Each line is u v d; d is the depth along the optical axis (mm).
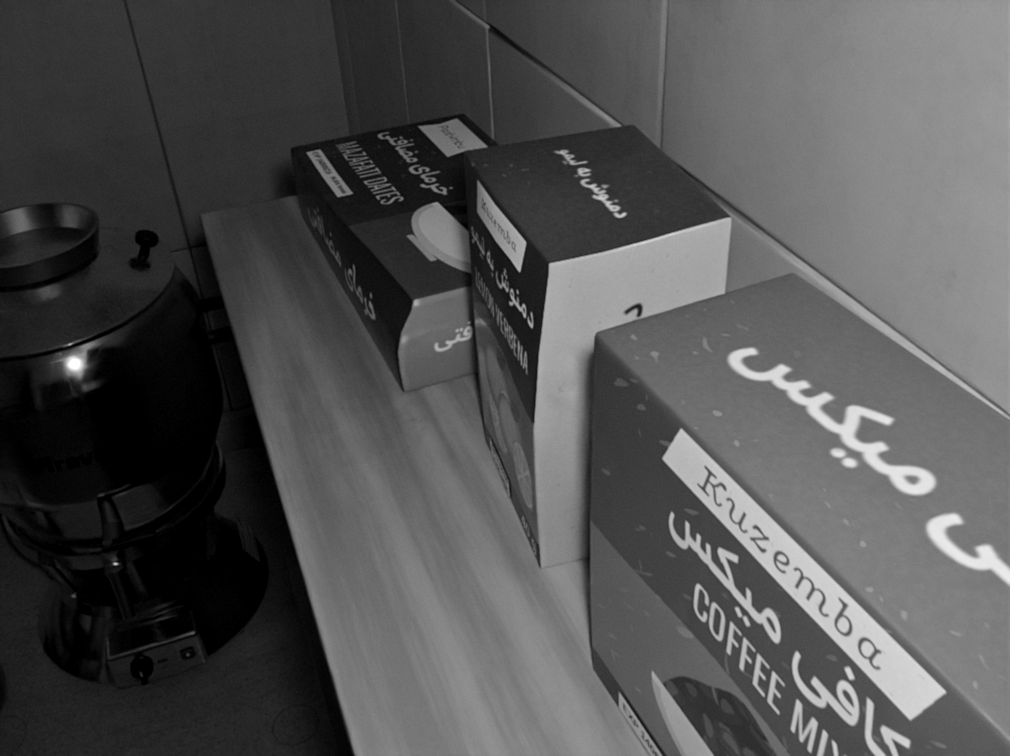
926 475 189
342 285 501
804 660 190
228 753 1063
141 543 1039
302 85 1250
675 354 224
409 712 297
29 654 1186
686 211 290
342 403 425
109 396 919
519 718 293
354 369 446
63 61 1138
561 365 297
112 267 956
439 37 805
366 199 487
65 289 919
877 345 223
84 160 1204
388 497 375
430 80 863
